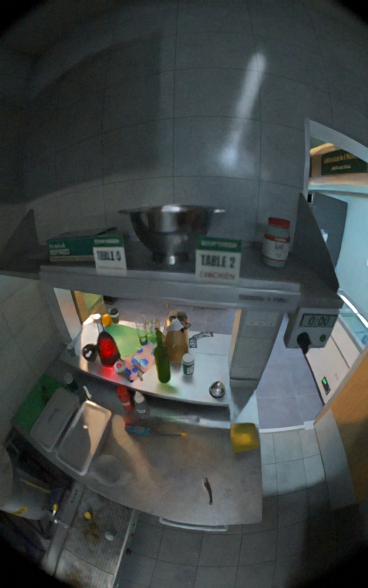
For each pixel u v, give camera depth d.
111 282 0.322
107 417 0.613
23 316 0.714
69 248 0.447
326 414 1.047
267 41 0.233
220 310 3.058
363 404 0.658
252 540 0.411
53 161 0.543
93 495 0.503
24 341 0.708
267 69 0.304
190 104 0.418
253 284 0.289
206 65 0.338
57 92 0.382
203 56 0.319
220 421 0.715
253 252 0.530
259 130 0.423
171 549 0.396
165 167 0.526
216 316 2.909
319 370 1.585
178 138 0.477
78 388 0.789
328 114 0.323
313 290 0.317
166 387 0.798
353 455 0.530
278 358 2.062
